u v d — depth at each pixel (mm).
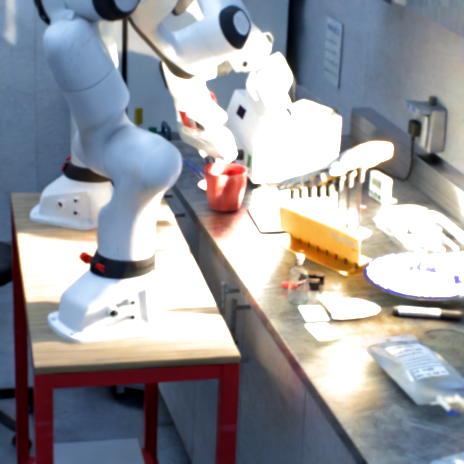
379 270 2675
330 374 2272
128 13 2208
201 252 3205
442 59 3280
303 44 4388
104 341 2406
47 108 4940
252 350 2775
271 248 2861
